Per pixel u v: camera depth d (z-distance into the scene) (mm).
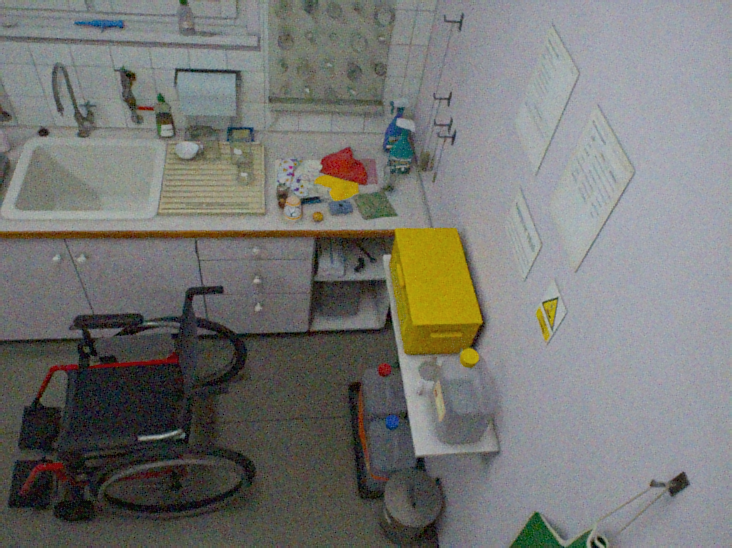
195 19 2489
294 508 2640
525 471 1671
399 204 2647
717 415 949
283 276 2730
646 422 1129
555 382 1487
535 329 1595
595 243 1296
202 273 2657
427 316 1902
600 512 1292
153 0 2393
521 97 1661
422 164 2541
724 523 938
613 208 1226
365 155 2827
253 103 2741
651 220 1105
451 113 2293
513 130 1718
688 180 1006
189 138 2768
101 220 2412
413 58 2648
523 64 1645
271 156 2754
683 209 1020
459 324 1905
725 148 924
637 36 1139
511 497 1772
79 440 2030
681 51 1019
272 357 3096
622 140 1192
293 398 2966
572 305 1398
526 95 1620
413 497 2391
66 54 2472
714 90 945
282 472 2733
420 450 1822
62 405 2821
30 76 2530
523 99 1639
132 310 2808
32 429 2617
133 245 2478
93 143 2669
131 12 2420
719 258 940
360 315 3194
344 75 2662
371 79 2691
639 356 1147
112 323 2341
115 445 2048
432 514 2372
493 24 1857
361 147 2860
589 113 1312
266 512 2618
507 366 1787
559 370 1466
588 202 1315
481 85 1968
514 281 1727
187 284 2705
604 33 1249
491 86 1881
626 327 1188
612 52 1222
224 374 2860
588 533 1244
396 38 2567
